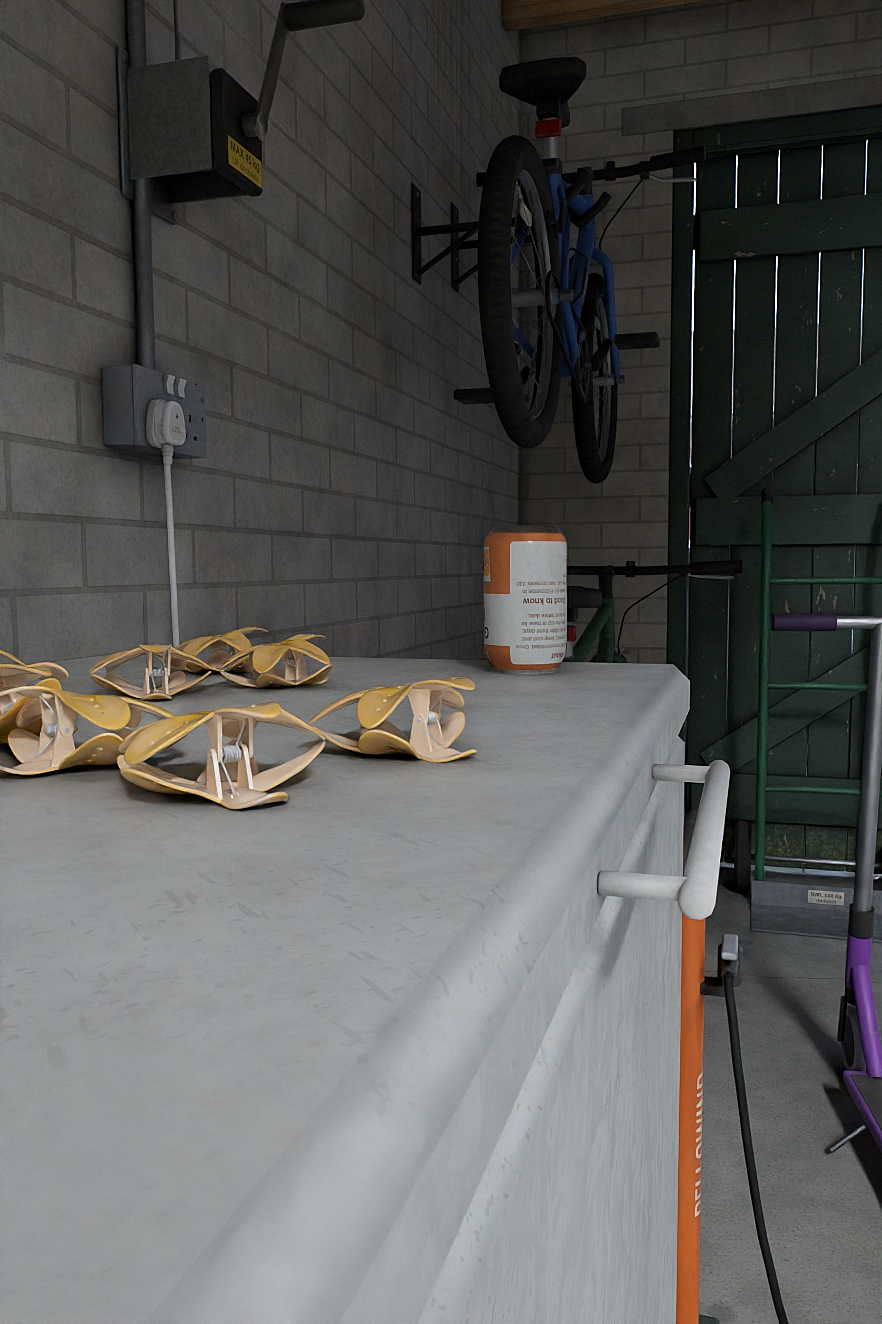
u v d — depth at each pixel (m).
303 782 0.403
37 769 0.413
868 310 2.878
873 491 2.914
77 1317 0.116
